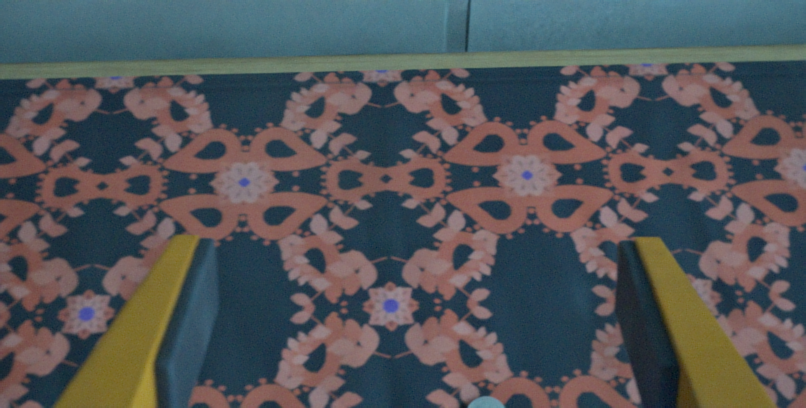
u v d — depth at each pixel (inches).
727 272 18.34
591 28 21.54
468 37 21.62
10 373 17.43
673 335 5.61
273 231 18.78
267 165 19.49
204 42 21.53
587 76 20.52
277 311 17.99
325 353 17.59
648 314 5.85
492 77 20.51
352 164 19.50
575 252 18.55
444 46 21.76
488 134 19.83
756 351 17.59
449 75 20.54
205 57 21.80
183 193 19.19
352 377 17.38
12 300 18.11
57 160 19.56
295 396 17.21
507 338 17.72
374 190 19.21
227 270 18.39
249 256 18.53
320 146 19.70
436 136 19.81
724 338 5.58
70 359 17.55
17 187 19.27
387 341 17.70
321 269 18.39
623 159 19.54
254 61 20.79
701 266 18.40
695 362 5.39
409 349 17.63
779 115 20.03
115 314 17.97
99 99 20.27
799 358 17.52
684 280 6.11
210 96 20.30
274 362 17.52
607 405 17.12
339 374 17.41
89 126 19.95
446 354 17.58
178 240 6.57
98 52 21.64
